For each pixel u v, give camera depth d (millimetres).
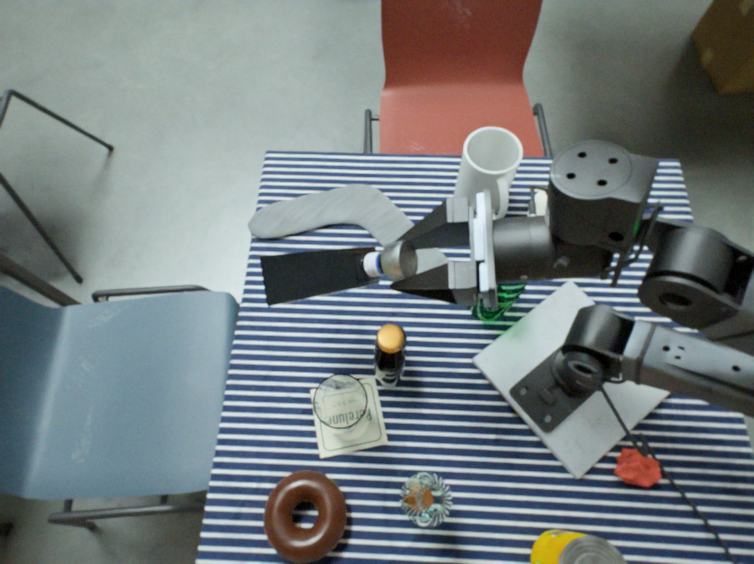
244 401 686
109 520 1306
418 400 682
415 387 690
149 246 1635
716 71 1841
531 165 838
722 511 622
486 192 448
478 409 676
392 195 819
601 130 1796
